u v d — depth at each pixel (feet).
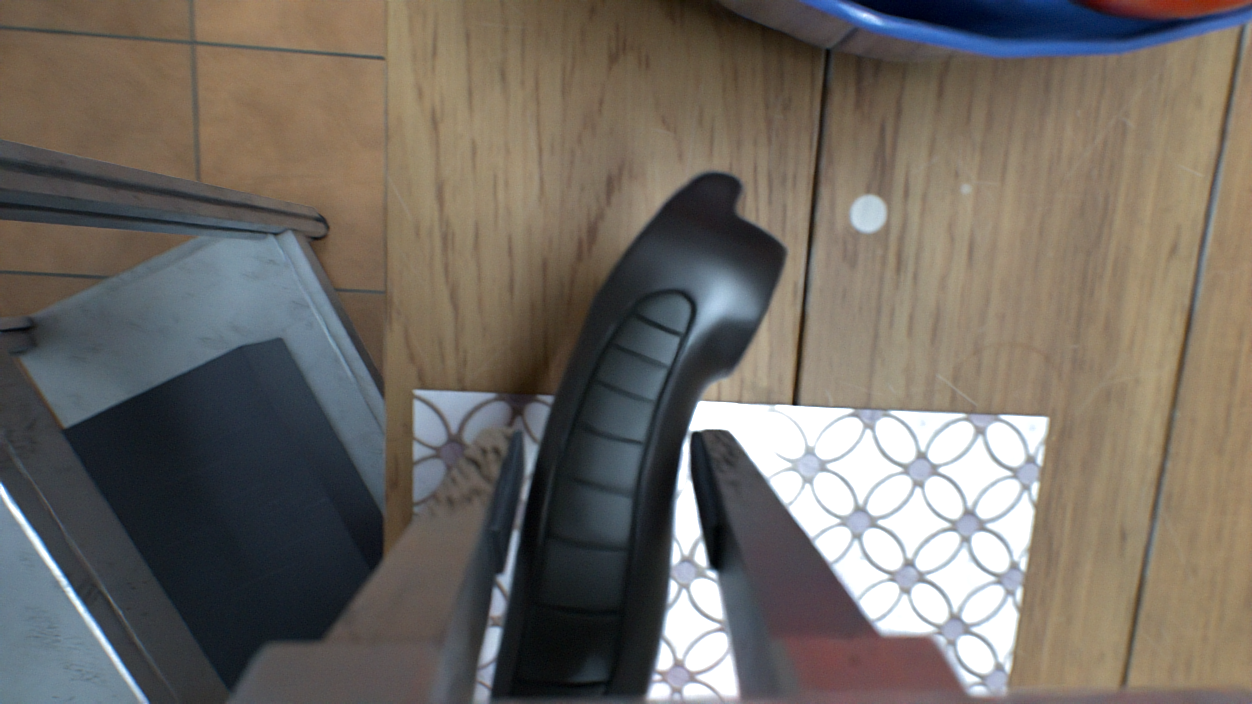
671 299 0.388
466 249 0.732
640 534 0.377
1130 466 0.828
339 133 3.033
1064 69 0.748
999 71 0.743
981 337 0.789
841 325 0.775
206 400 2.367
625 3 0.705
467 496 0.352
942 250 0.770
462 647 0.283
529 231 0.734
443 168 0.717
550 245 0.738
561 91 0.714
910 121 0.744
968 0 0.638
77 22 2.889
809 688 0.219
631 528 0.376
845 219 0.756
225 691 1.324
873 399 0.791
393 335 0.741
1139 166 0.771
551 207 0.731
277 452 2.412
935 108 0.744
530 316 0.748
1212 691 0.178
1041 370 0.801
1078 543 0.840
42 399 3.120
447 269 0.734
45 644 1.115
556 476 0.387
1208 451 0.833
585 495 0.375
